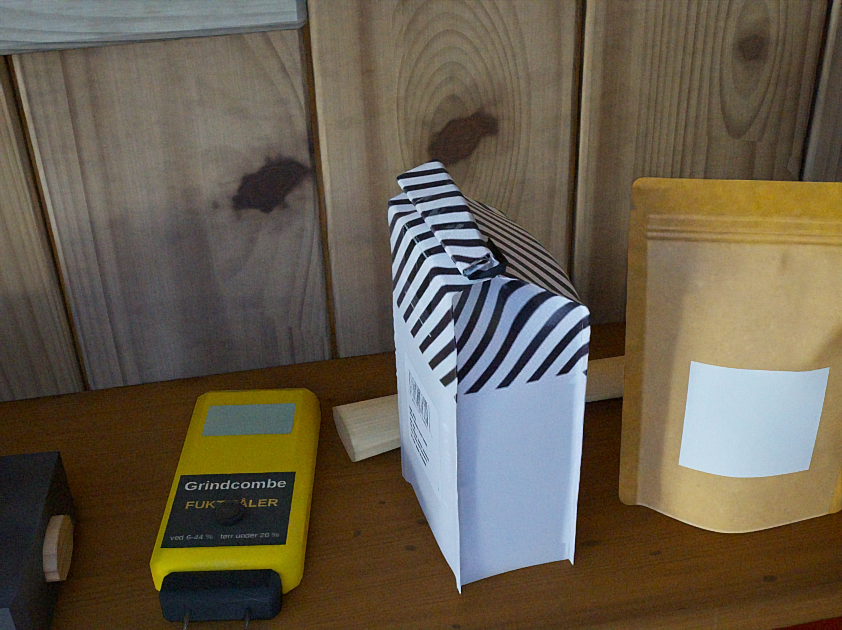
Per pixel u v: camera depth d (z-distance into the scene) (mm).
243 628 455
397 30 544
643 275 450
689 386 465
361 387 608
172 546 463
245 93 546
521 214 613
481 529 457
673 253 441
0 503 467
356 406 560
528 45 561
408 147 578
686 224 435
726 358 453
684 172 618
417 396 467
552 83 575
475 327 408
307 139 565
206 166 562
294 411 546
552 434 442
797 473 482
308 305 617
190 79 536
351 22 537
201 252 587
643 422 489
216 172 565
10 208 552
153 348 612
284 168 571
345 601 467
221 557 459
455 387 411
